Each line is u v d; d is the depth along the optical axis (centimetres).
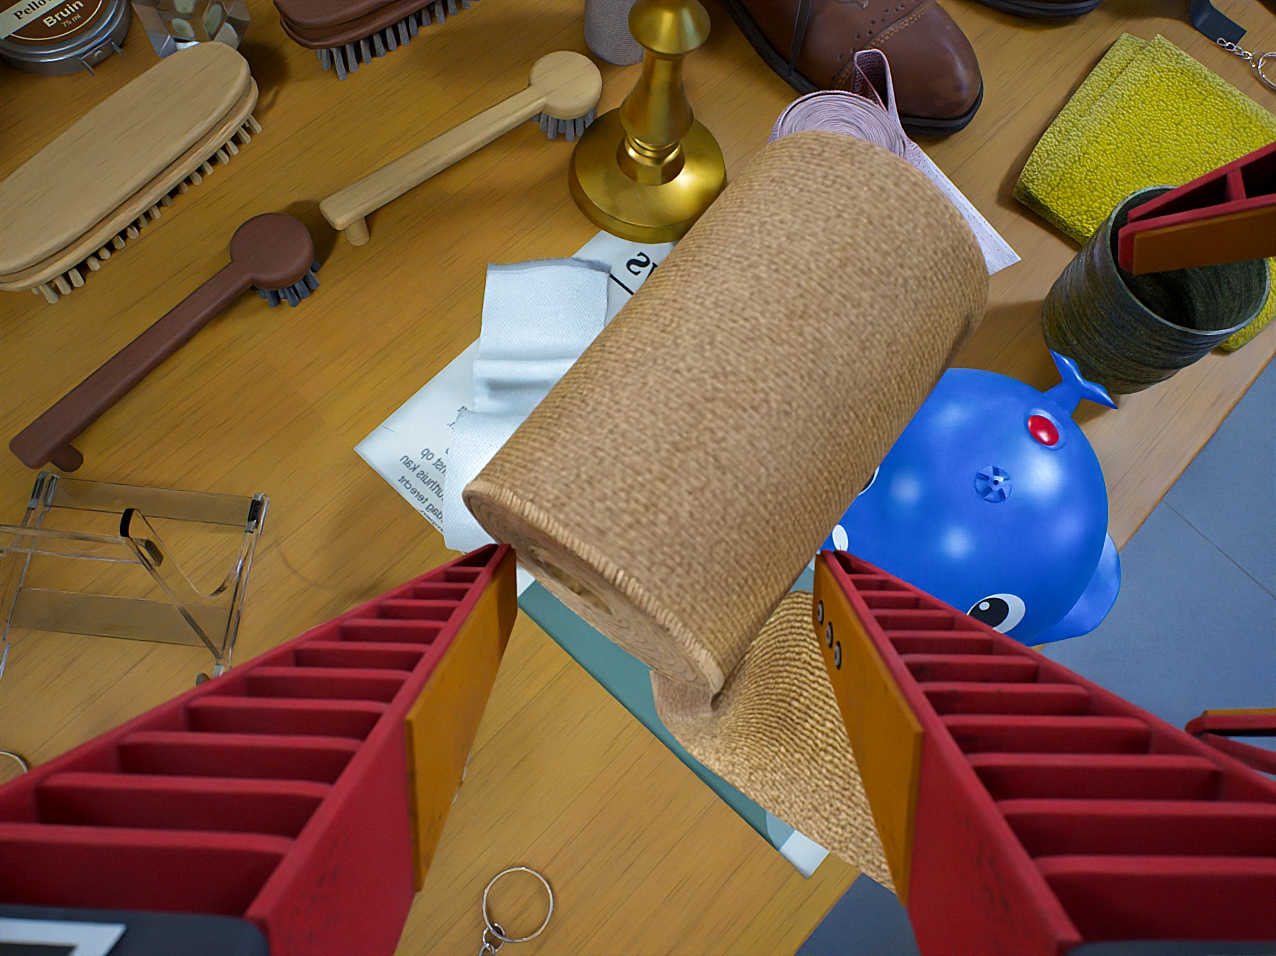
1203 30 61.7
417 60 55.8
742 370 16.9
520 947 40.5
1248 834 9.0
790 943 41.3
